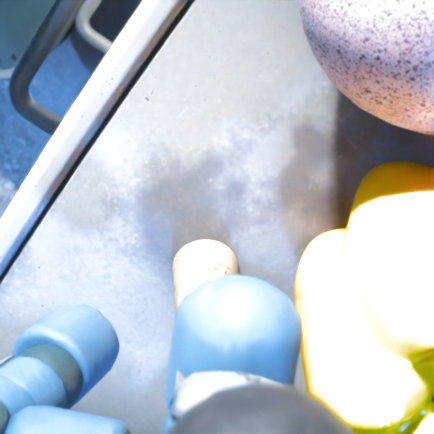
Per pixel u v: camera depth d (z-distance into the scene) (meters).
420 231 0.142
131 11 0.949
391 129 0.196
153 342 0.238
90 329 0.168
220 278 0.115
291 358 0.109
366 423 0.140
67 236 0.215
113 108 0.207
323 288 0.166
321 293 0.166
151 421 0.259
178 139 0.198
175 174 0.204
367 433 0.143
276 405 0.057
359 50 0.134
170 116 0.194
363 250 0.155
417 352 0.135
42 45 0.274
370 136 0.198
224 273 0.203
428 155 0.201
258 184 0.206
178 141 0.198
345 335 0.149
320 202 0.209
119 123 0.195
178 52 0.185
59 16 0.268
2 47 0.724
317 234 0.215
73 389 0.152
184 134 0.197
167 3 0.176
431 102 0.136
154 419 0.259
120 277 0.223
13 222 0.210
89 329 0.167
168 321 0.233
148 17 0.178
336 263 0.169
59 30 0.273
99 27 0.960
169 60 0.186
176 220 0.212
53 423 0.120
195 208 0.210
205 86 0.190
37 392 0.137
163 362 0.243
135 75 0.190
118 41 0.183
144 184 0.206
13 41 0.721
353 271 0.157
